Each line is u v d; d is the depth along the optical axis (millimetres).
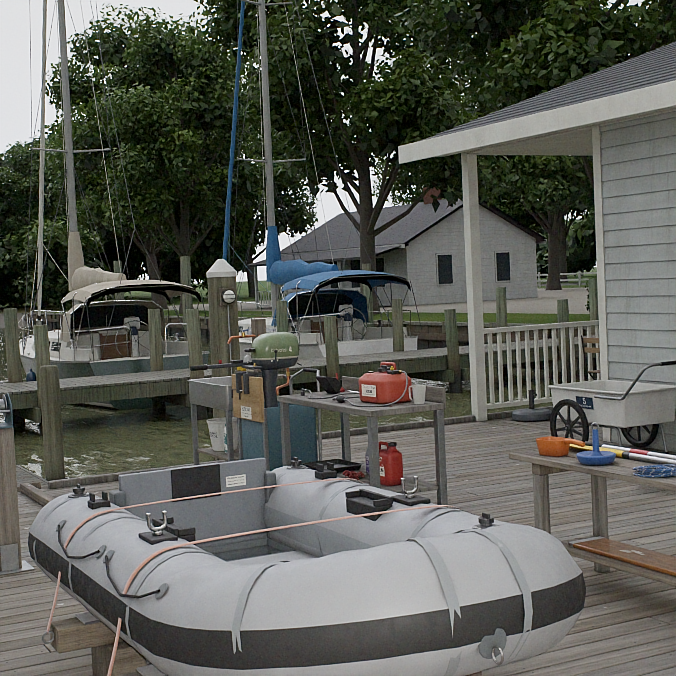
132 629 3982
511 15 30826
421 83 42482
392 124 42415
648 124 10295
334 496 5205
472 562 3453
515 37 29736
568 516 7804
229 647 3504
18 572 6976
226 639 3515
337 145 45427
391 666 3354
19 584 6687
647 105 9446
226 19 45417
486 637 3397
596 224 10959
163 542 4274
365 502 4907
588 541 6136
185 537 4434
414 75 42026
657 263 10307
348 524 4967
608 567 6358
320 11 42874
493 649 3412
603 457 5787
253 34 46275
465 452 10765
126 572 4184
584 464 5865
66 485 9900
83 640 4796
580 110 10174
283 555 5323
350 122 43102
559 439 6248
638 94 9529
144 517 5428
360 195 46283
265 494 5694
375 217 45647
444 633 3342
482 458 10370
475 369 12903
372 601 3349
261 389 8718
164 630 3748
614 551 5898
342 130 42610
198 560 3981
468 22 30910
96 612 4416
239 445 9182
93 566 4466
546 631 3557
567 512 7932
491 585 3424
